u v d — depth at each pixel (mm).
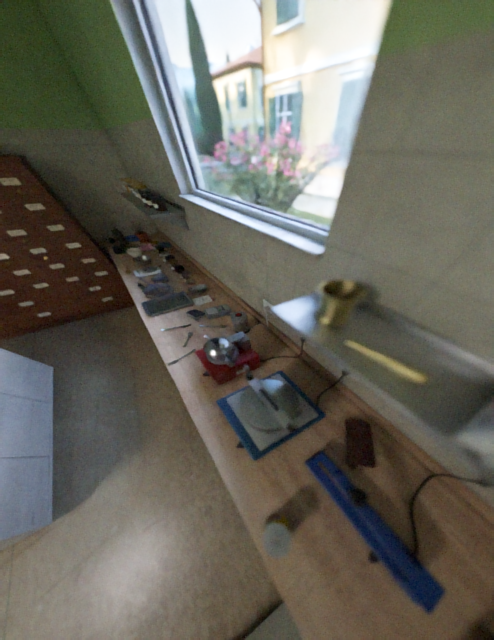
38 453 1276
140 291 1539
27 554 1083
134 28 696
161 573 1034
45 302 2163
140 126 1044
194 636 902
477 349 373
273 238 643
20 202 1546
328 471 647
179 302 1430
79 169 1813
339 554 556
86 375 1914
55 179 1790
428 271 364
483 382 360
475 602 497
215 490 1279
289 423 574
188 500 1244
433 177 289
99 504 1232
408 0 224
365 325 473
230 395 780
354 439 746
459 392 346
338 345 427
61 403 1709
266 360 1049
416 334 445
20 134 1536
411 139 284
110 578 1022
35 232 1711
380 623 476
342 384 884
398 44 246
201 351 897
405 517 610
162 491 1276
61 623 927
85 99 1556
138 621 930
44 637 901
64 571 1040
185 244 1777
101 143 1760
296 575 529
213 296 1486
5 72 1335
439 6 211
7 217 1571
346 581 522
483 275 307
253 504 633
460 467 597
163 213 1223
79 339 2264
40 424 1422
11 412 1300
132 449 1451
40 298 2110
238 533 1138
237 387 935
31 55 1333
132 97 922
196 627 918
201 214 1073
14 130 1512
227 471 697
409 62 247
